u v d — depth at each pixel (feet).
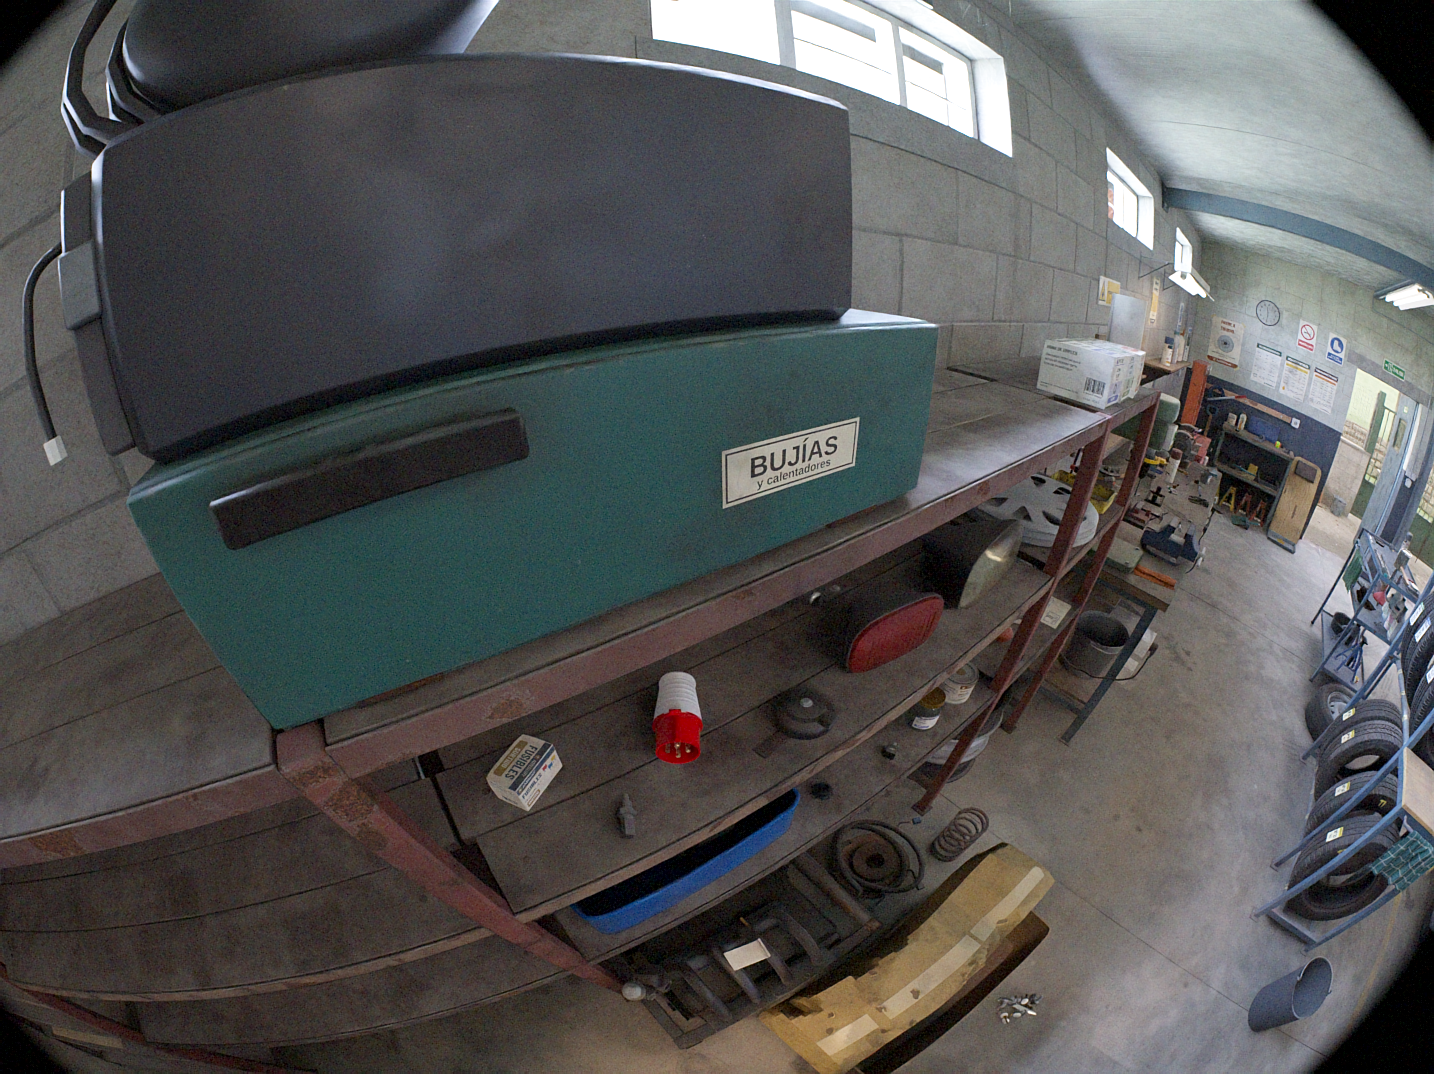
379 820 0.958
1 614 0.907
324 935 1.292
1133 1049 1.659
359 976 1.927
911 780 5.767
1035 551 3.541
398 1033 2.783
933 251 2.979
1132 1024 1.988
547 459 0.891
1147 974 2.500
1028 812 5.016
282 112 0.409
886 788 3.316
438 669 0.958
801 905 3.676
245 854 1.537
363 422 0.686
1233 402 10.648
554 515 0.951
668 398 0.964
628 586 1.131
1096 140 3.577
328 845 1.695
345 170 0.529
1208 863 3.416
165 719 0.816
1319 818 2.383
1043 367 2.955
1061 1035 2.282
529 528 0.935
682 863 2.904
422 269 0.687
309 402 0.698
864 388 1.246
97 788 0.577
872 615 2.462
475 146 0.615
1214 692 5.858
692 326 1.030
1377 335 4.681
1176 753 5.120
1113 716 6.032
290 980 1.047
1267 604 7.396
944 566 2.974
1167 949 2.663
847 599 3.199
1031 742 5.963
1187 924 2.821
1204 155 3.443
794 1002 2.794
